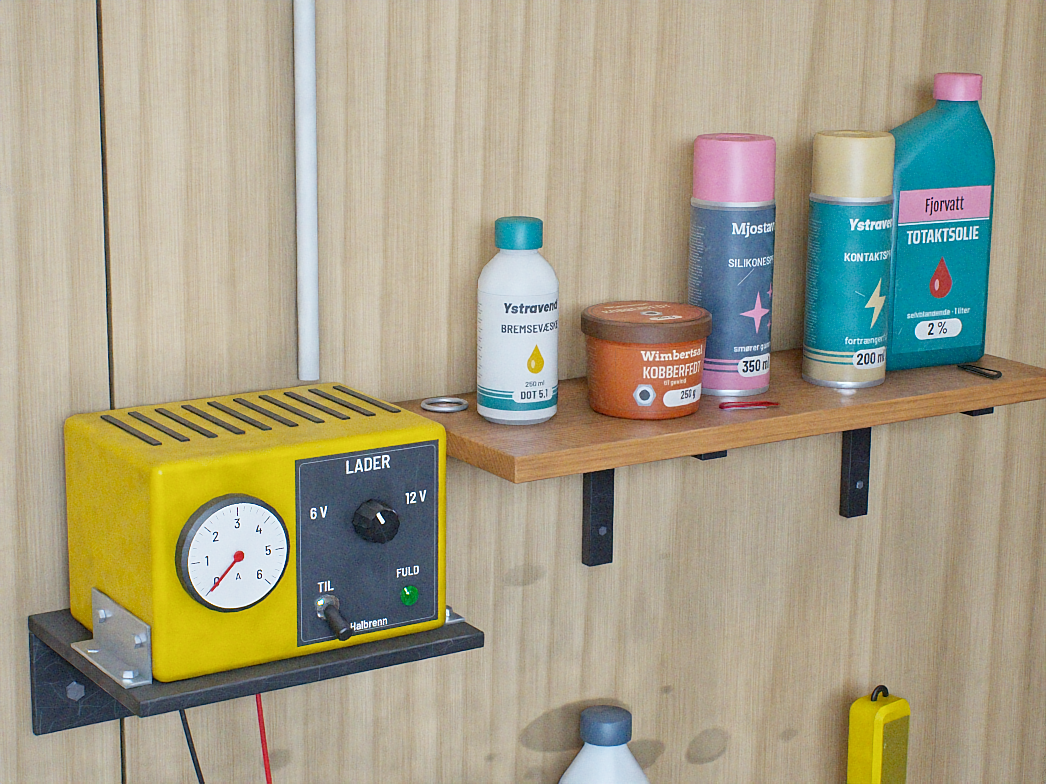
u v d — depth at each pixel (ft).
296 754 5.648
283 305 5.373
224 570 4.684
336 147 5.367
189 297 5.232
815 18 6.099
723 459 6.232
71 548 5.051
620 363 5.395
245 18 5.170
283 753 5.627
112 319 5.139
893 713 6.257
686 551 6.225
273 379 5.398
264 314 5.349
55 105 4.958
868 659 6.701
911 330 5.994
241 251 5.283
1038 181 6.694
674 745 6.343
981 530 6.858
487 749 5.979
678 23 5.850
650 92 5.844
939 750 6.950
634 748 6.263
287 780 5.649
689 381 5.437
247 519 4.690
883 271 5.764
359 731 5.740
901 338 5.985
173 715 5.431
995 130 6.555
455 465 5.740
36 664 5.171
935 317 6.022
